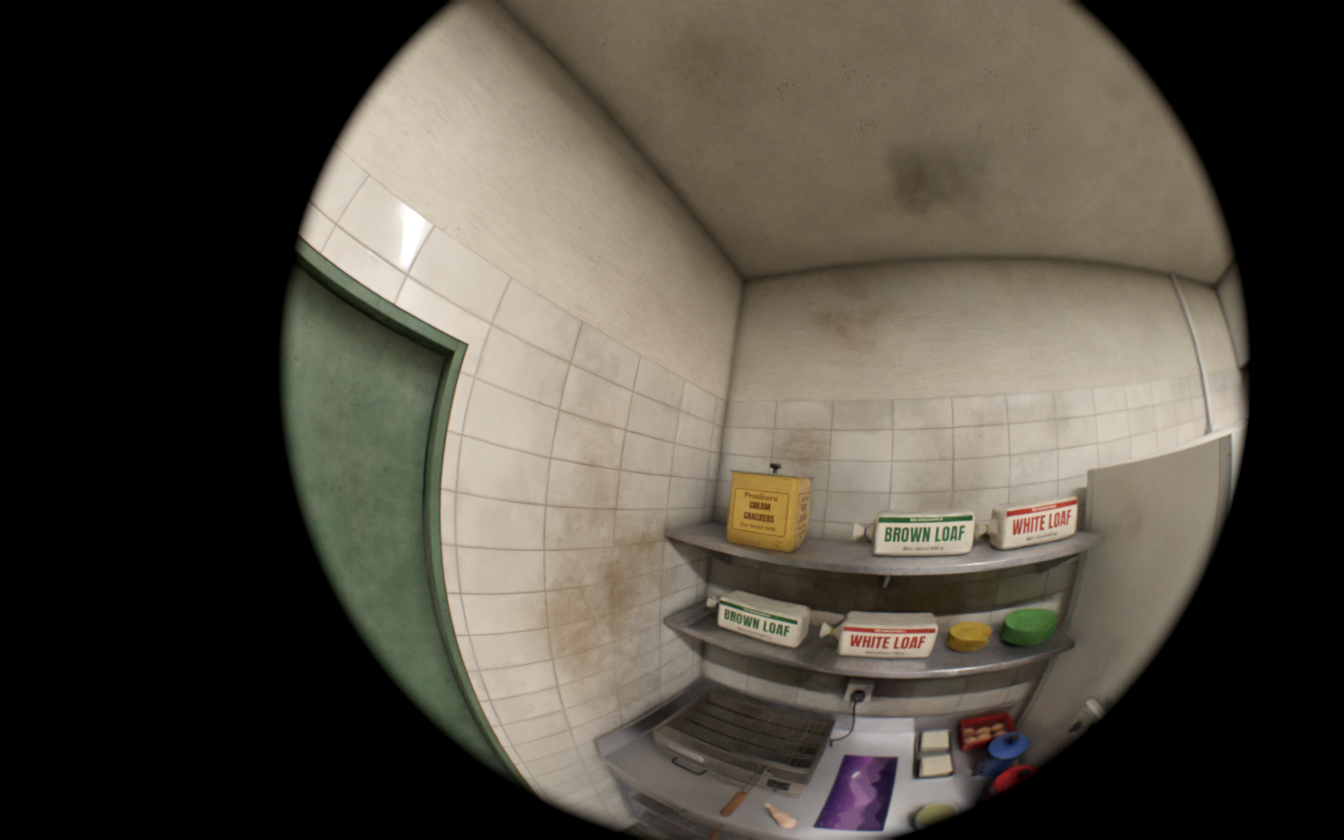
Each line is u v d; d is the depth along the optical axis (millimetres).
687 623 671
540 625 350
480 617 237
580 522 532
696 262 1006
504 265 400
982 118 446
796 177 794
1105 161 314
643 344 773
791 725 517
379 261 155
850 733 474
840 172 753
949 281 979
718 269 1143
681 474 887
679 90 519
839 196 843
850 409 980
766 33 368
